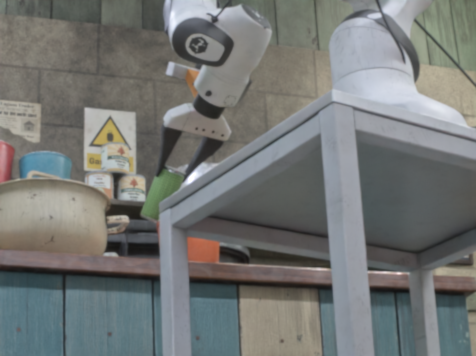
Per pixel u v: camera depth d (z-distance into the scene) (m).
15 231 1.728
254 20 2.012
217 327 1.740
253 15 2.018
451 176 1.410
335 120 1.190
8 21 4.350
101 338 1.673
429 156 1.281
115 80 4.406
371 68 1.469
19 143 4.179
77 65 4.376
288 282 1.792
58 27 4.411
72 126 4.275
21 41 4.336
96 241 1.782
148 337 1.697
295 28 4.835
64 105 4.296
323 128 1.204
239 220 1.522
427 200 1.485
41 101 4.271
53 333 1.653
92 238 1.771
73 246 1.747
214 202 1.384
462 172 1.399
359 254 1.144
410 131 1.250
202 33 1.987
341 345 1.116
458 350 1.860
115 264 1.708
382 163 1.361
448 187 1.445
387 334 1.829
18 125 4.203
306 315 1.795
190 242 1.814
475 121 4.902
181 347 1.404
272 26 4.800
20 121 4.212
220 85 2.062
